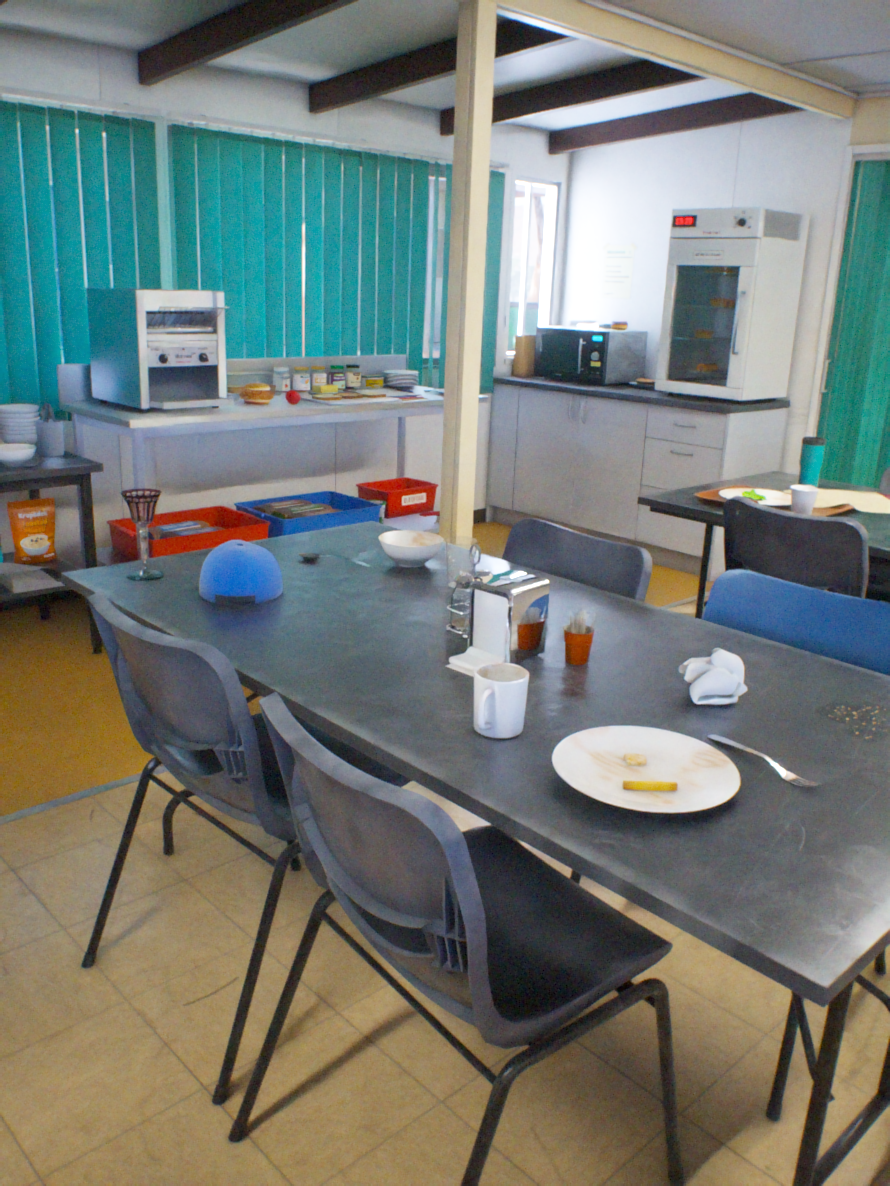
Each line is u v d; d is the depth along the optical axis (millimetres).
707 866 1164
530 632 1766
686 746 1437
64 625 4048
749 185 5071
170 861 2443
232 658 1748
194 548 4014
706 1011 1995
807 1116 1361
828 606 2004
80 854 2456
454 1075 1809
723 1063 1859
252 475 4881
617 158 5616
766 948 1019
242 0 3410
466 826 2656
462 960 1196
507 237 5662
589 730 1466
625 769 1384
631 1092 1784
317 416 4170
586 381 5535
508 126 5461
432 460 5687
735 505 2919
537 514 5785
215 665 1551
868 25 3446
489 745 1453
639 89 4252
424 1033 1910
